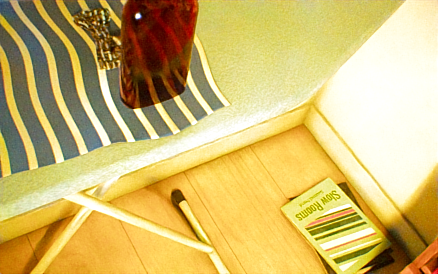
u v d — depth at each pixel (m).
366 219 1.731
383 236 1.704
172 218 1.654
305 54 0.870
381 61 1.531
